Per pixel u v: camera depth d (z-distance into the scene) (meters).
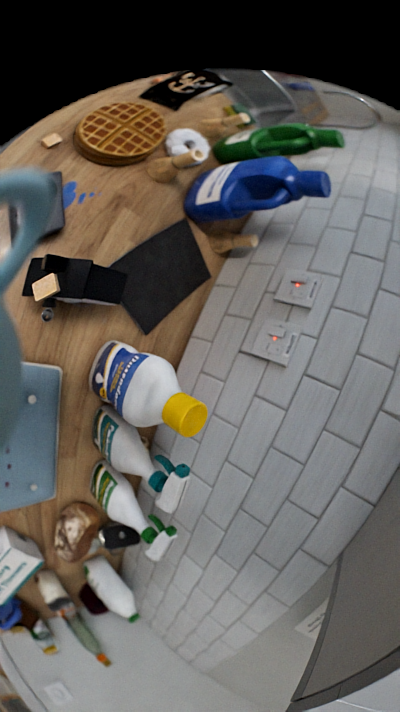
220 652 0.511
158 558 0.383
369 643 0.096
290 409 0.412
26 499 0.321
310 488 0.394
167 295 0.413
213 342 0.500
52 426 0.332
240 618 0.473
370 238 0.292
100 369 0.349
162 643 0.651
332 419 0.373
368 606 0.142
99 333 0.353
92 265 0.191
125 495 0.435
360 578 0.205
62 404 0.357
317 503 0.387
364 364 0.338
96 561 0.588
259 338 0.428
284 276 0.392
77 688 0.291
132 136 0.098
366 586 0.176
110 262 0.289
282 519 0.422
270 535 0.434
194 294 0.476
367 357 0.336
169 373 0.301
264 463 0.441
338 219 0.320
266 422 0.438
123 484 0.447
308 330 0.388
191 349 0.534
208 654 0.537
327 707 0.065
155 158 0.180
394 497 0.261
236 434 0.475
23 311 0.218
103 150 0.097
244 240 0.378
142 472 0.363
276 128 0.131
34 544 0.379
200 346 0.519
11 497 0.289
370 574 0.188
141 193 0.230
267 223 0.412
